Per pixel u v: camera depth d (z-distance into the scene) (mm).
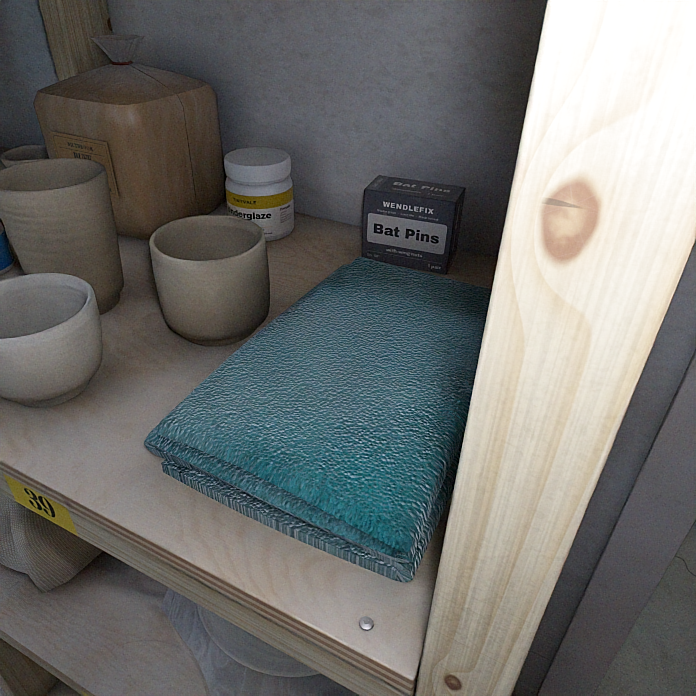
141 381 421
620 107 107
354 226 658
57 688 918
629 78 104
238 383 363
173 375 427
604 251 121
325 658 292
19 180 465
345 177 638
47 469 350
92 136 560
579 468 154
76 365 379
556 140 115
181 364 438
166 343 461
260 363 380
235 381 364
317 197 669
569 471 156
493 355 148
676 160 107
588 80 107
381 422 335
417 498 292
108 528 329
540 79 111
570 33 104
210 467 319
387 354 390
